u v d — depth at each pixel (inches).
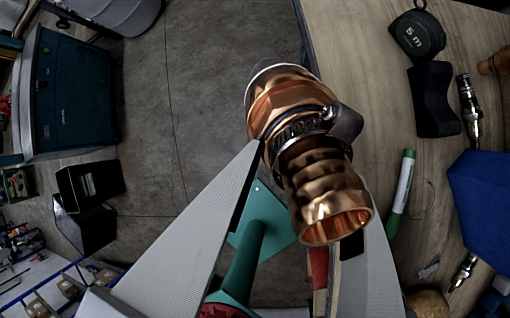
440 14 5.69
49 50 23.05
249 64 41.38
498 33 4.34
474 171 5.37
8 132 86.17
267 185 45.27
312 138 2.19
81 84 34.65
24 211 95.29
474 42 5.32
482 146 6.44
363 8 6.99
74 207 41.02
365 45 7.44
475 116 5.54
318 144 2.12
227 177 2.12
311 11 7.63
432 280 8.39
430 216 8.00
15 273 49.68
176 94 45.87
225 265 51.58
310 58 8.84
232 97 43.42
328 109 2.03
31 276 52.83
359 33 7.37
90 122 38.55
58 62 26.38
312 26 7.80
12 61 73.75
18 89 21.53
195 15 41.32
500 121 5.67
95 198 41.54
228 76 42.74
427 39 4.87
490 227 4.49
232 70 42.33
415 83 6.67
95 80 39.37
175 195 50.61
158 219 53.43
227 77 42.83
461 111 6.61
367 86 7.83
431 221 8.02
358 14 7.14
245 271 27.24
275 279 49.40
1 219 175.30
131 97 48.71
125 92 48.91
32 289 30.73
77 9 23.09
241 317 18.14
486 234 4.88
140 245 57.55
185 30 42.54
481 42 5.10
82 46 32.71
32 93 20.66
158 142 49.03
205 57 42.92
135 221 55.87
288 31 38.27
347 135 2.07
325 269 12.35
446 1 5.27
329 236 2.10
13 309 27.48
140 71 46.87
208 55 42.70
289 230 45.56
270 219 45.98
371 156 8.34
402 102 7.54
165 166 49.75
